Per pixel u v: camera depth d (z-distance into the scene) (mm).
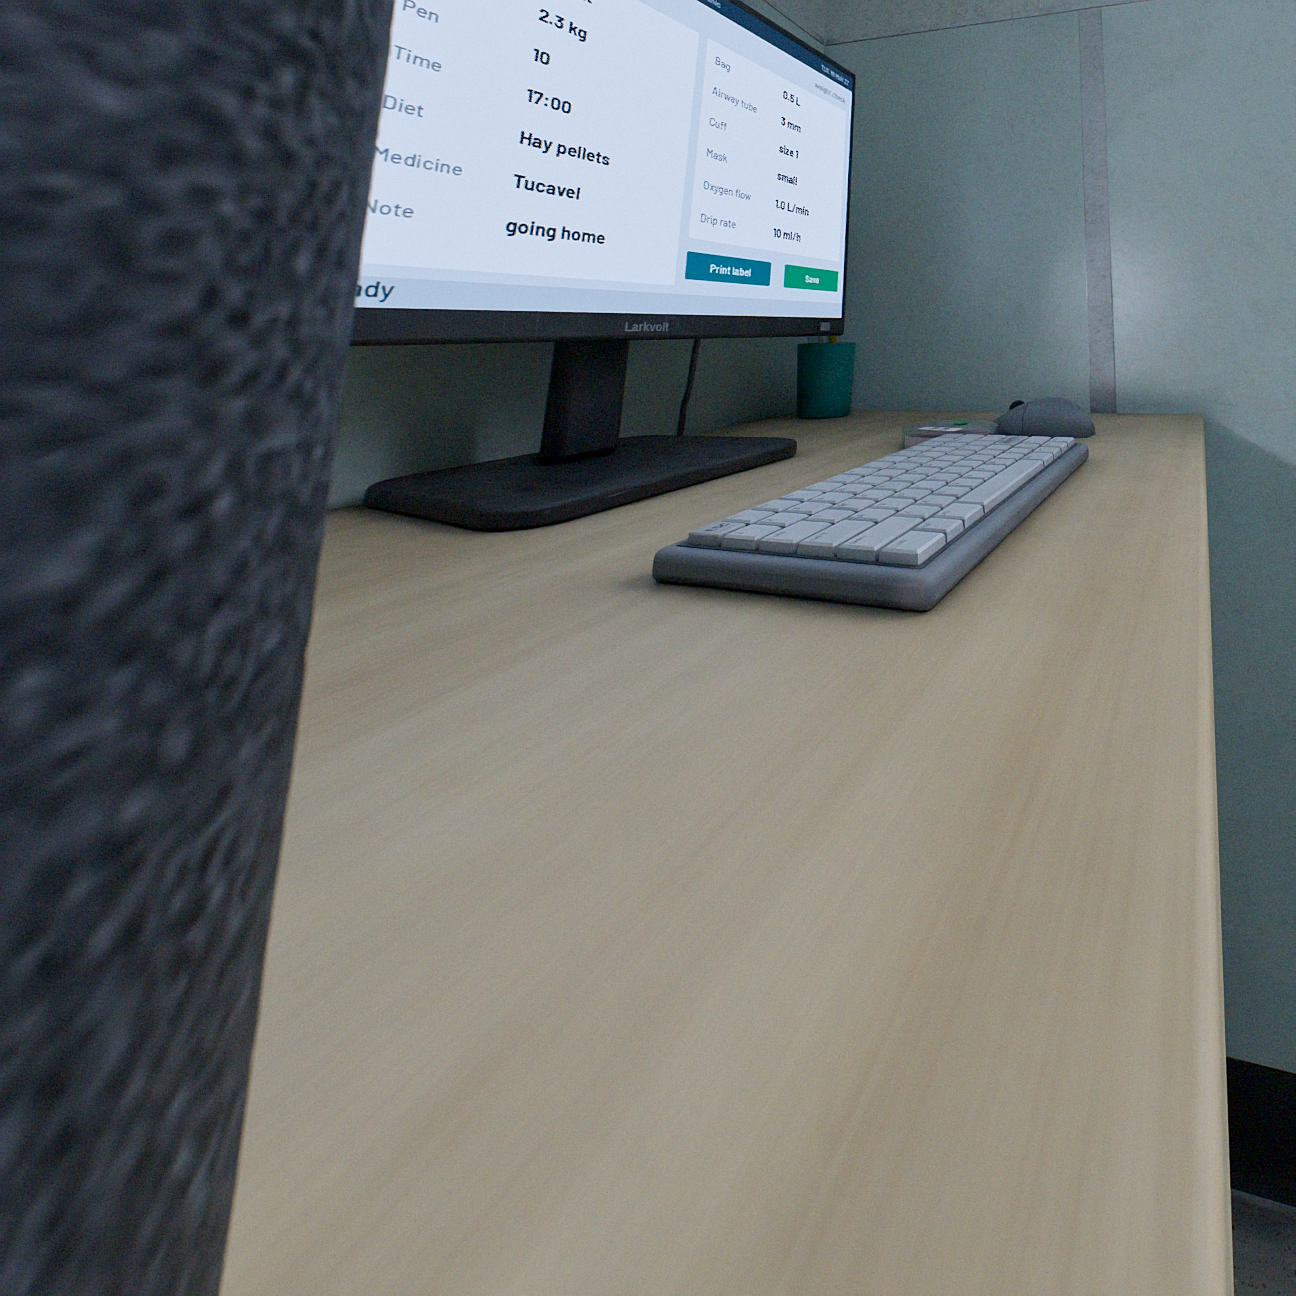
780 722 165
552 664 196
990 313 844
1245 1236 579
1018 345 827
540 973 101
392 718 169
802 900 113
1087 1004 95
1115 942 104
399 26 344
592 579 265
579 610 235
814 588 238
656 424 647
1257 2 835
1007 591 245
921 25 956
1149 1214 72
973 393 829
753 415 786
